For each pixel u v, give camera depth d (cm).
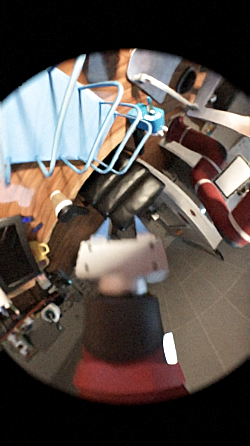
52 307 103.9
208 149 26.3
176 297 183.5
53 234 134.2
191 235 217.6
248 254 84.7
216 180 36.6
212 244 140.3
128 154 55.3
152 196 60.7
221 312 66.9
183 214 164.2
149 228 586.1
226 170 29.4
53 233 132.7
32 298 184.5
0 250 9.3
